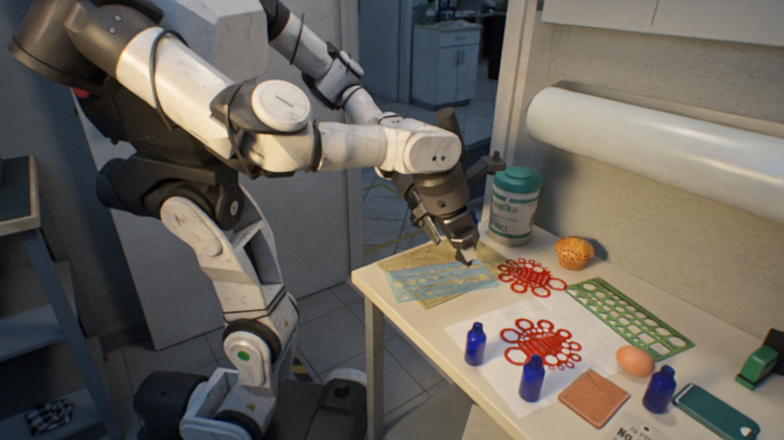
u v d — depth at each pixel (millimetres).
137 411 1279
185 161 837
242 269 942
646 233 937
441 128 762
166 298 1793
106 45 554
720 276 843
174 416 1247
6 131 1398
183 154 815
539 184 1017
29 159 1421
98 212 1636
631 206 947
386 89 5509
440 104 5116
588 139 835
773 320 793
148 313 1777
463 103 5319
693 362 765
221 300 1028
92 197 1605
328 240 2122
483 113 5063
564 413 673
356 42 1848
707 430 652
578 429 650
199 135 589
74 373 1593
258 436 1220
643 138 757
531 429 649
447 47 4783
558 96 895
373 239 2666
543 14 977
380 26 5274
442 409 1323
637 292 929
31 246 1139
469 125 4664
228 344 1037
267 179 1823
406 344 1920
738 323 840
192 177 868
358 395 1444
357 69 1100
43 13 548
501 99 1137
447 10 5111
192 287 1836
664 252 917
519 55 1069
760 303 802
